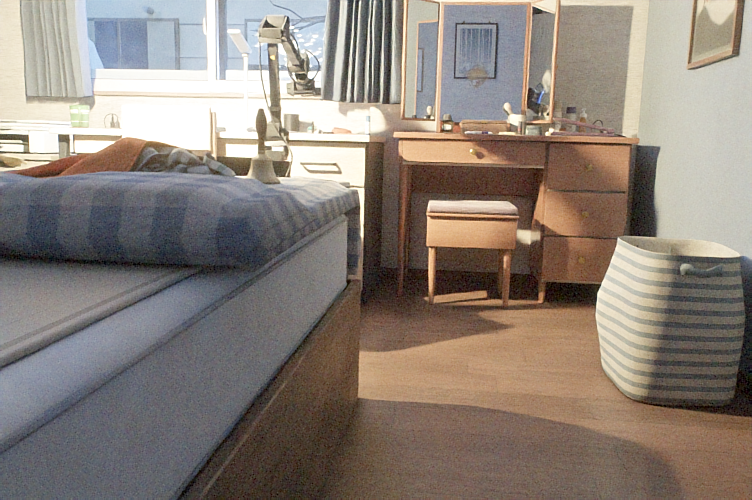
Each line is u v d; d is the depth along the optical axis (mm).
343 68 3319
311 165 2889
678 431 1714
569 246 3007
